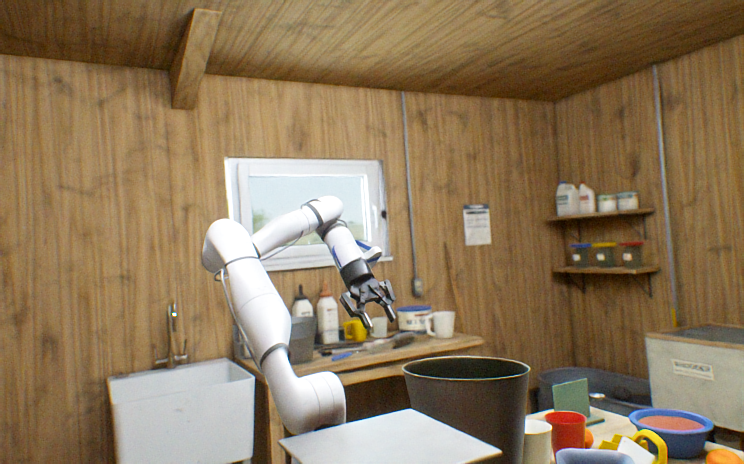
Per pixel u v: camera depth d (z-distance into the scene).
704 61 3.206
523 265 3.968
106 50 2.617
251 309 1.060
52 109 2.681
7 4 2.124
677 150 3.362
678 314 3.370
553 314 4.068
